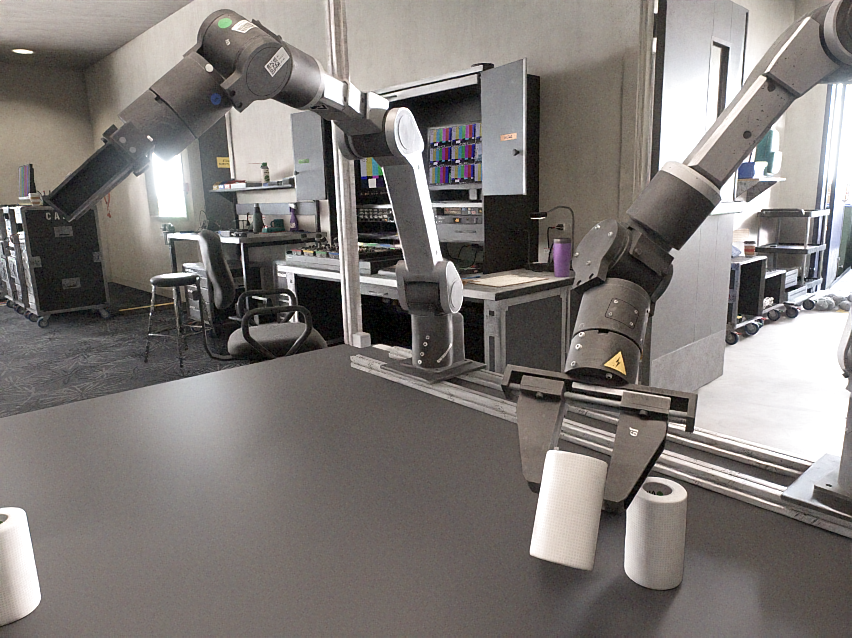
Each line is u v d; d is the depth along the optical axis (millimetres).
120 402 941
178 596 473
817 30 459
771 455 648
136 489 652
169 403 930
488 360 2478
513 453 715
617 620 432
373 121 741
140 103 529
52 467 714
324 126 3623
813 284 5932
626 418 449
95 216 5794
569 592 464
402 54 3686
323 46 4257
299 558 518
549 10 2899
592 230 555
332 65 1162
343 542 540
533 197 3047
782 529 541
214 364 4219
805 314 5292
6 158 7872
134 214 7761
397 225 908
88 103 8439
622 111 2694
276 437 784
